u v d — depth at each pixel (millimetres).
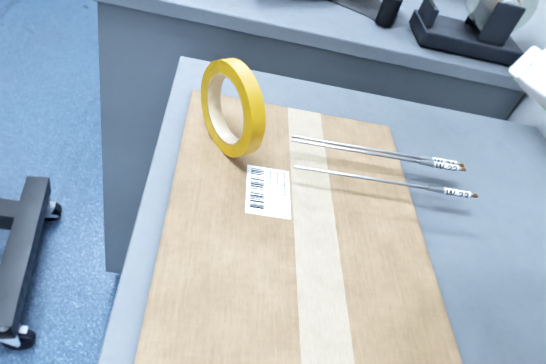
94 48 2049
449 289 480
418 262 491
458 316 457
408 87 807
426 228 537
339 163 580
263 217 486
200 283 412
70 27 2125
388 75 790
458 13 944
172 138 547
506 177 650
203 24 722
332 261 465
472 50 780
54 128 1639
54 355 1100
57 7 2224
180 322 382
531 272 526
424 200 573
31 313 1158
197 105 597
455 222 557
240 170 529
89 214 1411
